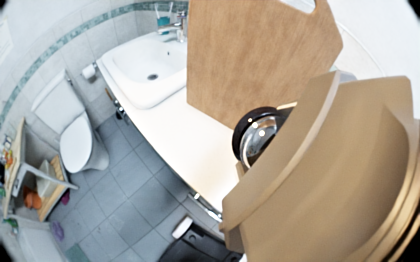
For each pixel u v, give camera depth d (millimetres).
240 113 263
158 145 279
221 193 241
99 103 1025
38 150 451
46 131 530
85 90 803
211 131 315
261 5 99
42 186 401
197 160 273
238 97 235
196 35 181
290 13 87
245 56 168
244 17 123
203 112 335
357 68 169
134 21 765
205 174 259
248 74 188
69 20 280
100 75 863
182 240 625
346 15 98
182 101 353
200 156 279
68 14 236
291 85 157
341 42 68
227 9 124
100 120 1148
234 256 562
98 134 1070
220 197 237
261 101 211
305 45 105
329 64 99
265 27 120
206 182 251
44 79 351
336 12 121
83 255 338
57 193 500
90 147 618
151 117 315
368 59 116
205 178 255
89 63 692
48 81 399
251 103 228
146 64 603
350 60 179
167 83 351
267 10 100
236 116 276
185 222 706
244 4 108
